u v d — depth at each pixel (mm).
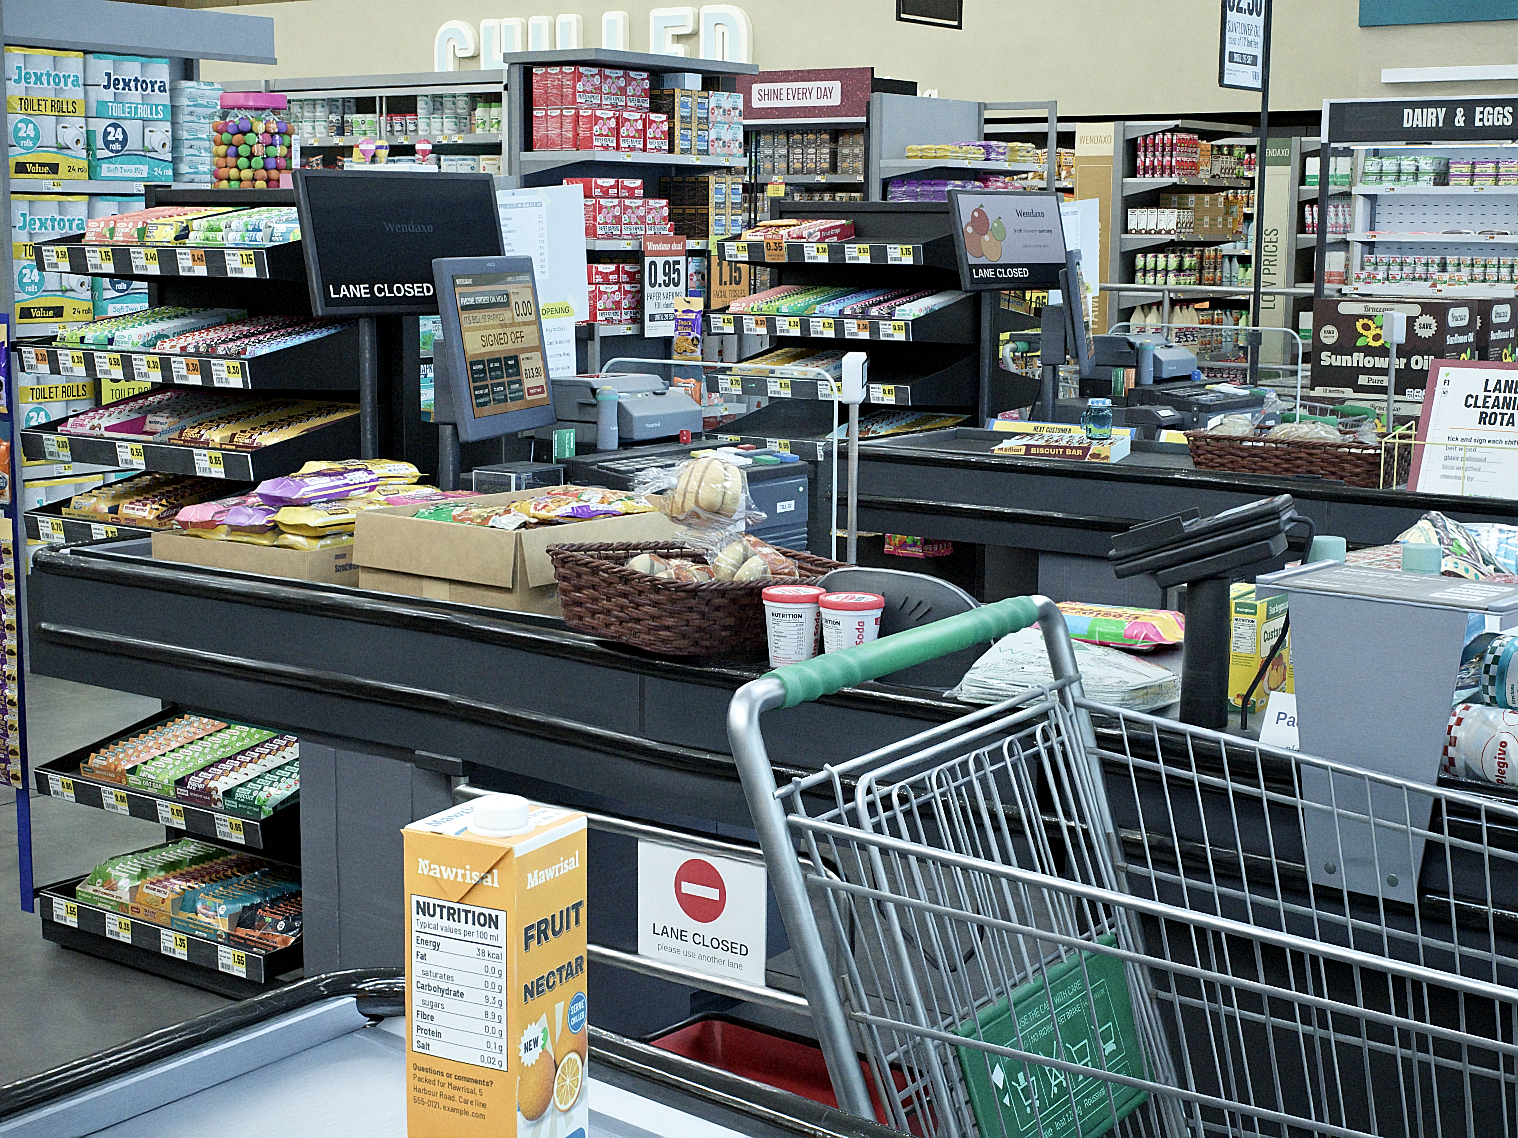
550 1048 1100
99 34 7089
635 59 9162
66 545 3303
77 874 4274
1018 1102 1802
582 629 2531
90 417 4089
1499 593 1982
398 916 2922
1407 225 11857
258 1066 1366
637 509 3095
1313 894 2062
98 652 3184
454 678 2768
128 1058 1299
